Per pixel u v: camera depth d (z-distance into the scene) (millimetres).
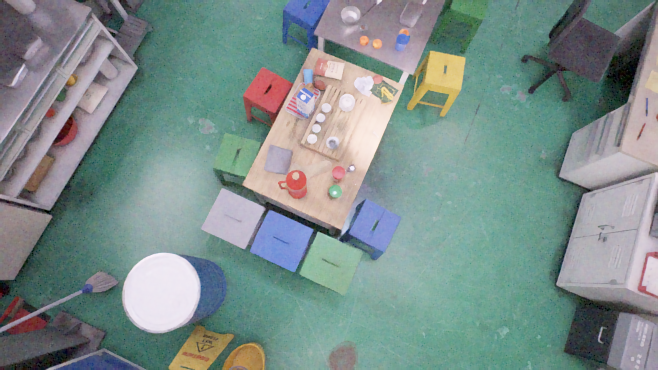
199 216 3173
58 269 3062
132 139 3314
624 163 2698
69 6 2630
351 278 2537
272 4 3634
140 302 2303
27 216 2854
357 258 2567
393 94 2678
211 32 3558
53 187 3098
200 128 3346
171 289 2322
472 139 3359
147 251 3104
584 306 3057
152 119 3358
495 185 3269
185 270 2349
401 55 2694
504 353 2970
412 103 3304
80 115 3239
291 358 2940
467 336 2994
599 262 2681
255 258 3104
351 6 2710
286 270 3086
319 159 2567
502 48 3564
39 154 2806
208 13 3602
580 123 3408
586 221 3012
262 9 3620
